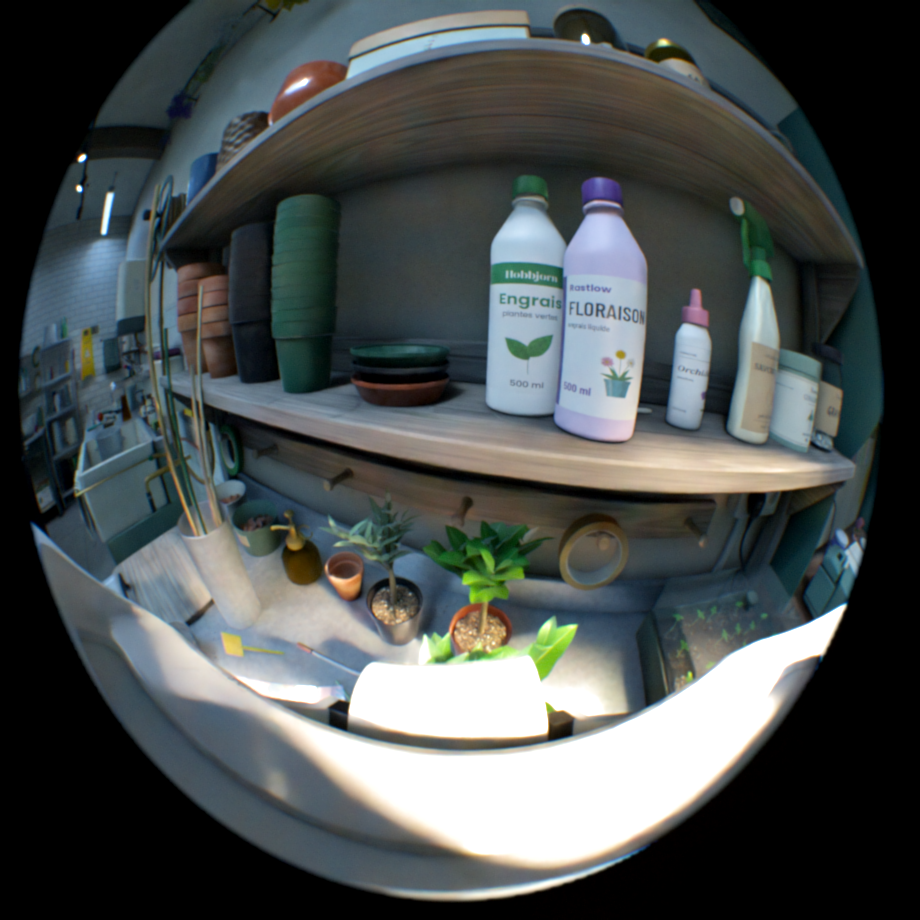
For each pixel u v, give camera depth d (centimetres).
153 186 82.3
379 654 33.5
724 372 28.4
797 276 16.4
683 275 28.3
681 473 14.8
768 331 13.8
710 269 26.2
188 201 30.5
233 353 39.6
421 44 14.7
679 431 21.1
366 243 41.8
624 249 15.8
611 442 19.2
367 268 42.7
